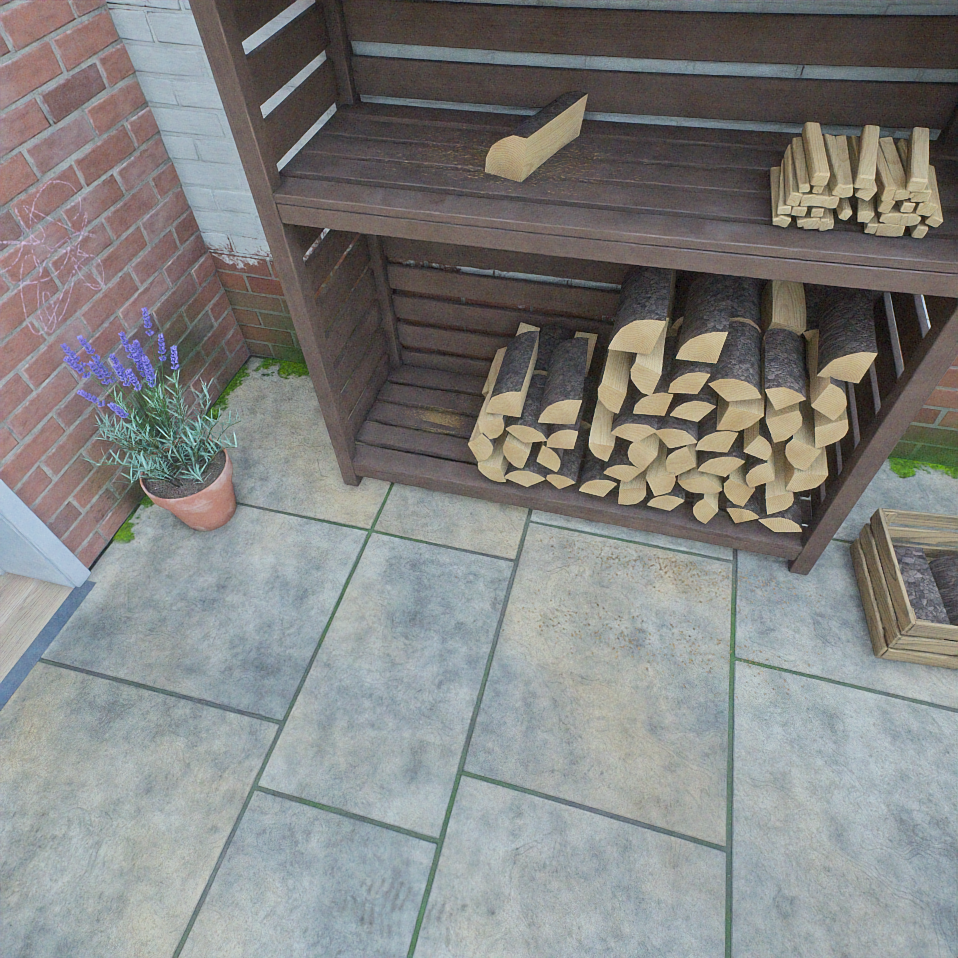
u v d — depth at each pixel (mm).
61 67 1616
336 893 1422
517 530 2000
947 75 1371
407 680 1712
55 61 1598
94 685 1739
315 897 1419
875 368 1601
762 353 1764
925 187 1129
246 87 1242
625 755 1577
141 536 2037
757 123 1517
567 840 1468
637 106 1511
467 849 1464
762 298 1715
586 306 1947
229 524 2054
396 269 2025
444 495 2098
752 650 1733
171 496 1871
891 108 1397
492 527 2011
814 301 1615
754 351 1520
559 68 1503
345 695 1693
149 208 1949
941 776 1532
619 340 1472
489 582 1889
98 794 1569
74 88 1655
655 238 1232
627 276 1598
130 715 1684
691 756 1572
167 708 1691
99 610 1879
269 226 1440
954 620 1712
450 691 1690
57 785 1587
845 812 1489
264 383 2470
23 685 1748
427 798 1532
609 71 1480
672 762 1564
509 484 1963
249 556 1976
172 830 1513
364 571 1927
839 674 1686
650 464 1783
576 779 1547
